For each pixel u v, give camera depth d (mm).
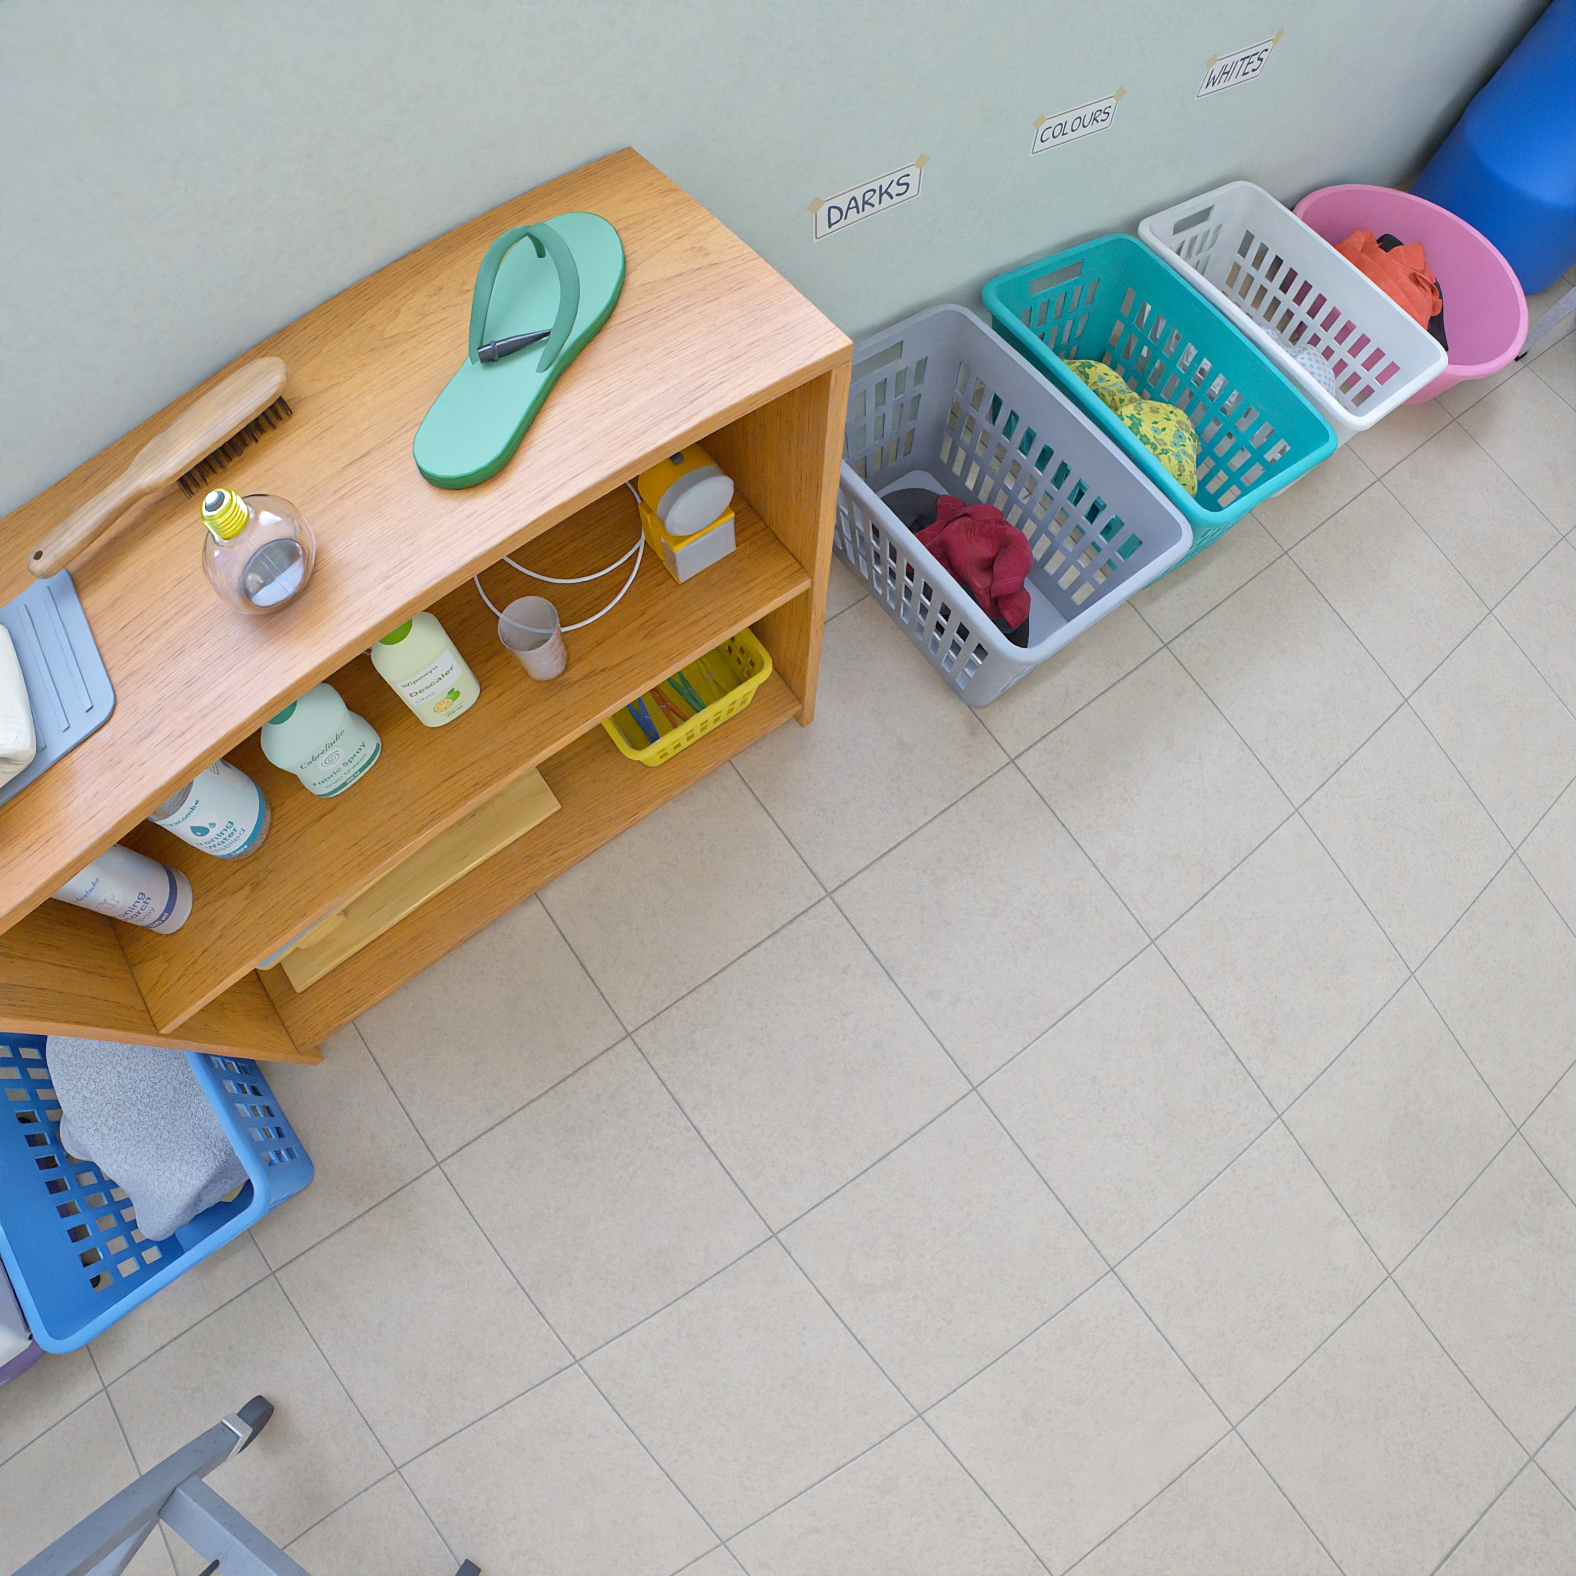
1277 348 1171
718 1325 1087
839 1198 1137
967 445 1316
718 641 917
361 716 880
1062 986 1217
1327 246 1249
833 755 1299
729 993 1207
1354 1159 1149
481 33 531
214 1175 963
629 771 1205
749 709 1231
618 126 671
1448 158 1538
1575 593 1426
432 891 1142
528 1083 1168
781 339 623
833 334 625
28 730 508
